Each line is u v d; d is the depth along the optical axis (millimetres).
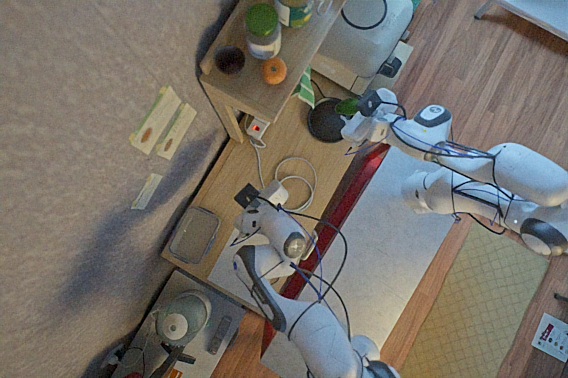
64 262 714
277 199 1064
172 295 1657
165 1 574
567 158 2218
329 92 1374
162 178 970
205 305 1549
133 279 1212
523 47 2311
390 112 1020
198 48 766
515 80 2281
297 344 784
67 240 680
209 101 995
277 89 800
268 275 931
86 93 516
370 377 730
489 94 2267
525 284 2113
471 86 2273
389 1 1089
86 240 751
